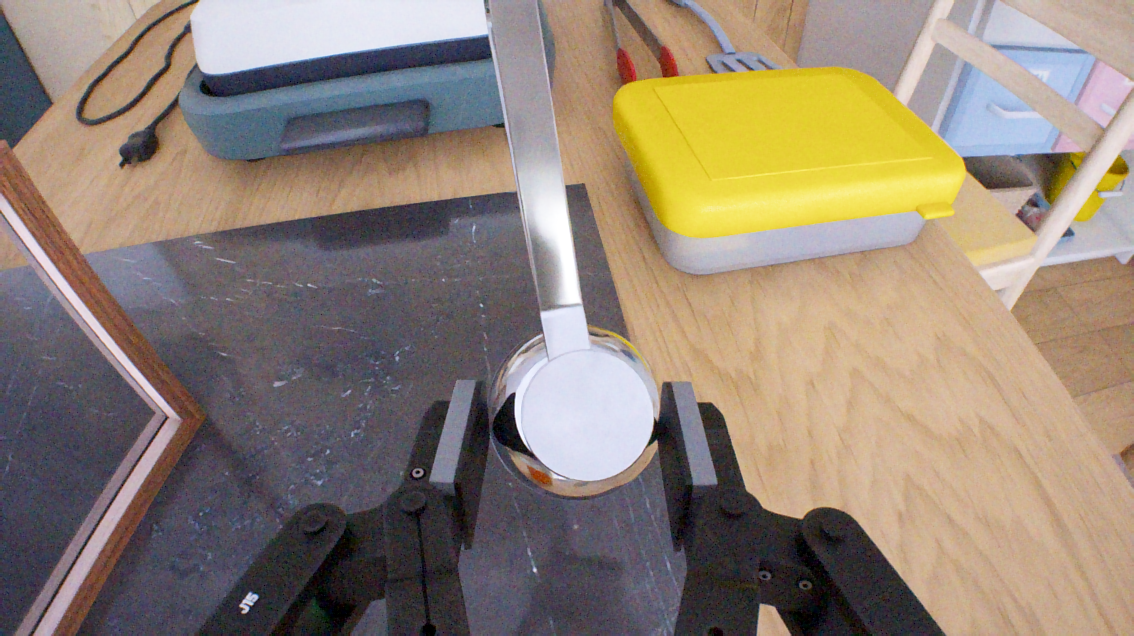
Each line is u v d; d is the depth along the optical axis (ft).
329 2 1.181
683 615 0.277
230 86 1.259
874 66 3.483
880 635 0.273
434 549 0.333
